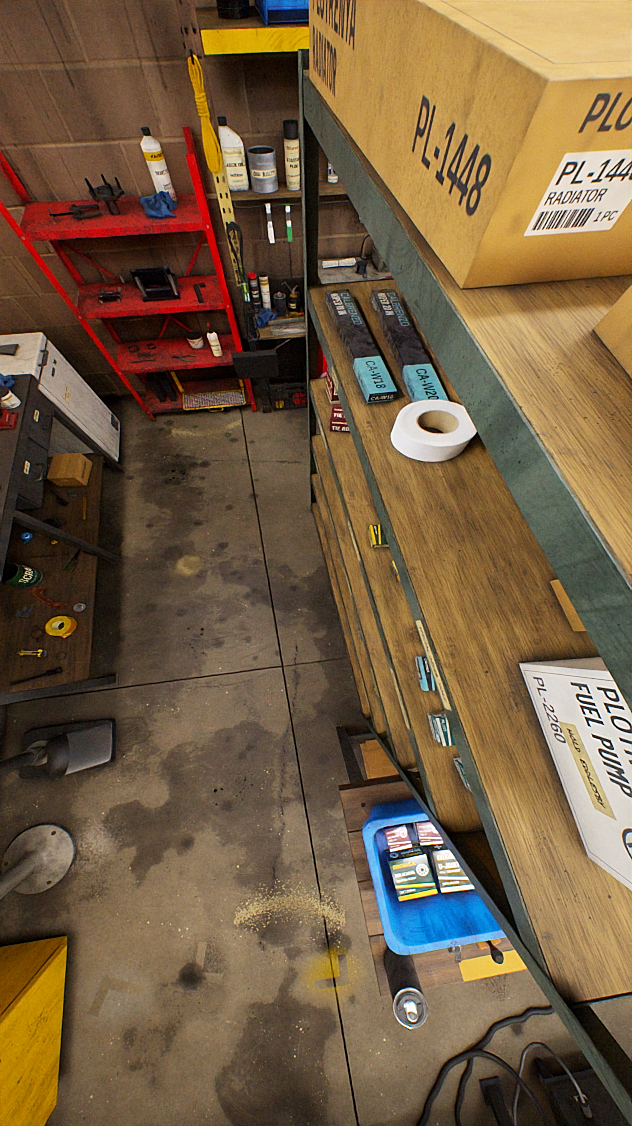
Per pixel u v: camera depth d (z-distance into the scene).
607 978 0.355
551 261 0.280
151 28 1.209
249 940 1.451
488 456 0.647
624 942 0.366
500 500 0.605
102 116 1.386
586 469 0.211
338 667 1.921
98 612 2.055
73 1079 1.291
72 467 2.101
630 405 0.234
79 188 1.583
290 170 1.510
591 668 0.371
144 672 1.910
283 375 2.821
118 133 1.436
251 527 2.303
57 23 1.177
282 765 1.721
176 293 1.888
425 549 0.565
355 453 1.060
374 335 0.801
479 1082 1.287
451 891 0.866
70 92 1.320
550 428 0.225
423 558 0.558
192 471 2.503
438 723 0.694
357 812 0.960
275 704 1.840
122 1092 1.278
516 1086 1.207
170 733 1.782
